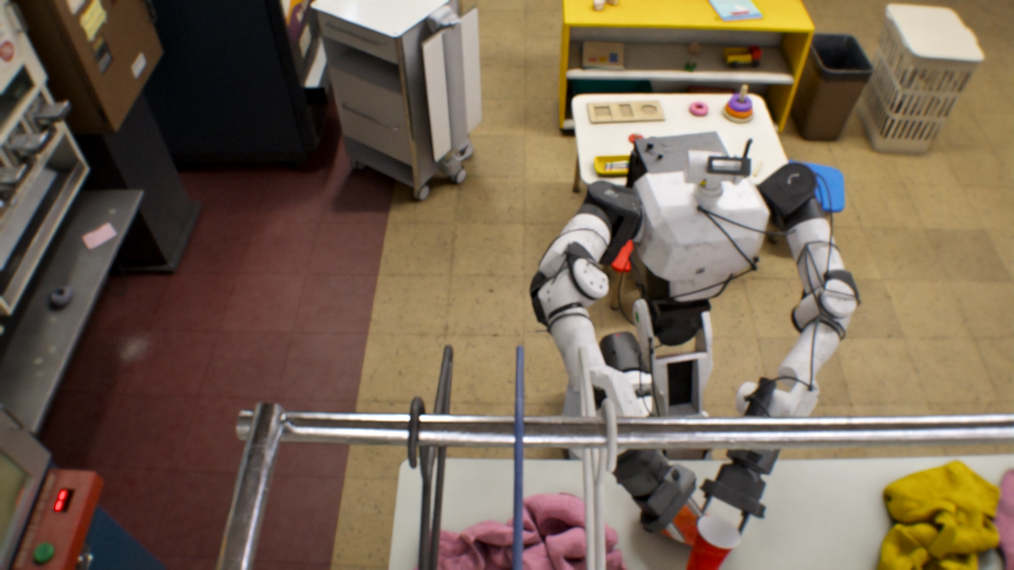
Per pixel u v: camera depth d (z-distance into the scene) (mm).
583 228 1394
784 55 3446
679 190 1532
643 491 1201
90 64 2266
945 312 2903
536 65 4036
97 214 2478
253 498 498
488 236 3205
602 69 3359
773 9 3213
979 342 2803
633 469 1185
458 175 3374
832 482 1542
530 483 1558
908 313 2903
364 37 2787
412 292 3009
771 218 1602
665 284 1617
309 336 2873
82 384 2732
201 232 3248
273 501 2432
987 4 4540
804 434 551
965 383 2682
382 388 2717
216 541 2340
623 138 2845
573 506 1419
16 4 2055
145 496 2439
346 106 3132
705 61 3412
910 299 2950
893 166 3482
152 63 2681
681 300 1657
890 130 3427
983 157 3530
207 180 3471
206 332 2890
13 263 2172
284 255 3150
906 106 3434
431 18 2722
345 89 3086
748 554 1448
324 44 2956
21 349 2109
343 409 2661
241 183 3452
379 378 2745
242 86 3115
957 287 2987
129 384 2733
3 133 1988
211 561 2296
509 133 3656
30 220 2293
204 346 2846
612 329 2877
